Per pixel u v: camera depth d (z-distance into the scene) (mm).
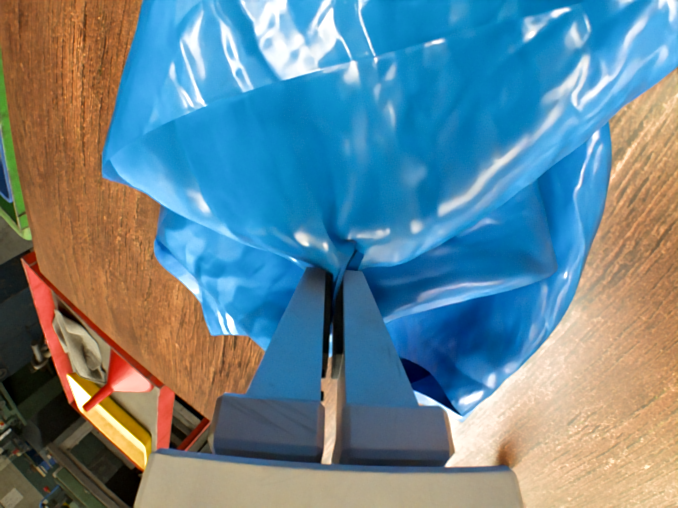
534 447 233
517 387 216
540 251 124
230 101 105
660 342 162
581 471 224
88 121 283
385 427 73
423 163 112
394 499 54
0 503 4271
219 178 109
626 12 74
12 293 2574
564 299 144
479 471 58
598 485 223
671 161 128
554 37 85
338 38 105
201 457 56
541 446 230
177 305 350
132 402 884
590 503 234
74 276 445
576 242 135
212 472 55
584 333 180
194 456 56
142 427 941
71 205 362
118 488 3078
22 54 287
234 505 51
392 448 70
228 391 388
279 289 162
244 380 360
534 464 240
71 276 450
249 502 52
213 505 51
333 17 102
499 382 160
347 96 112
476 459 265
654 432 185
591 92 86
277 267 162
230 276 177
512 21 89
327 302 111
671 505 201
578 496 236
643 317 161
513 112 95
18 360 2960
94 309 462
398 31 102
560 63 86
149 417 876
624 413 189
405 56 105
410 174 114
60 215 386
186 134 107
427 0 96
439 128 107
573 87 87
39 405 3851
